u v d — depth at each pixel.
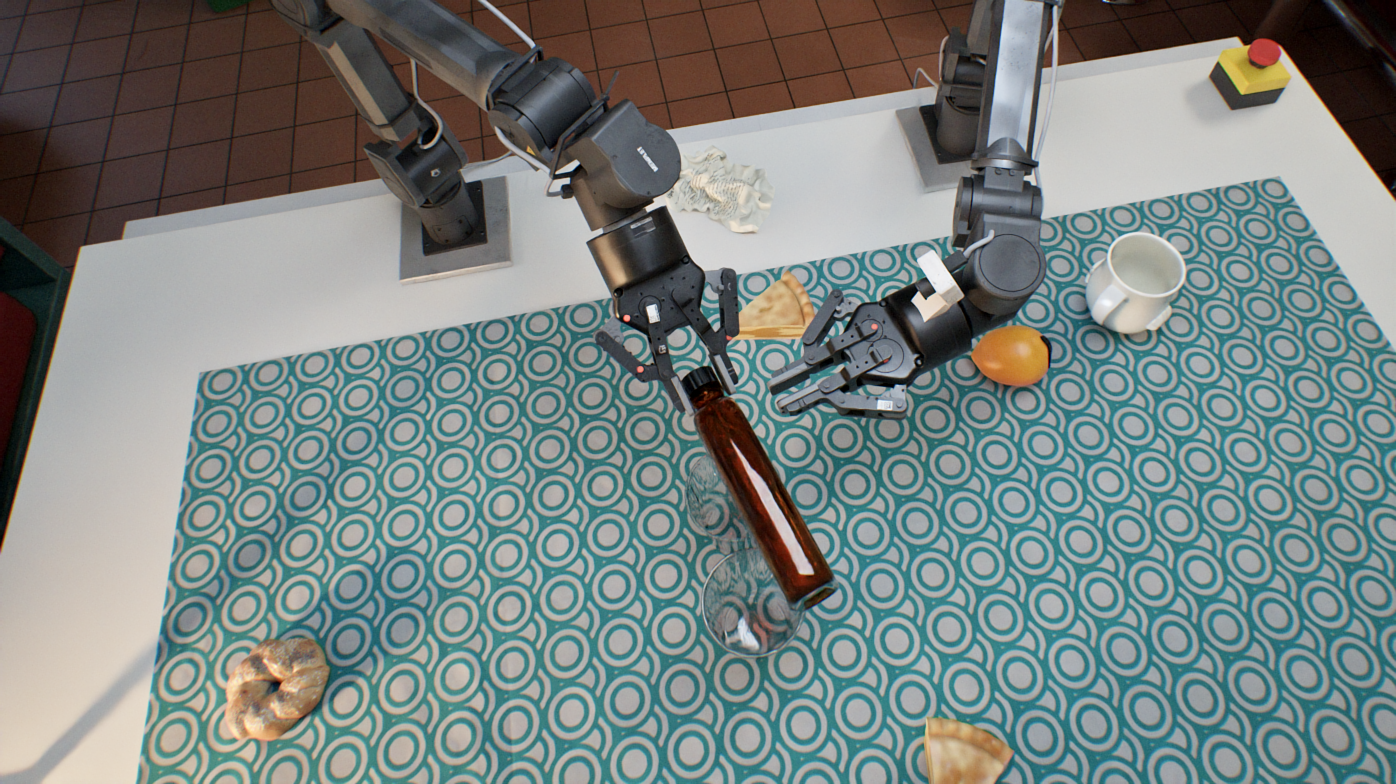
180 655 0.887
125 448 1.010
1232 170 1.188
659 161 0.693
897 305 0.774
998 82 0.810
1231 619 0.882
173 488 0.983
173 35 2.420
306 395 1.039
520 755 0.833
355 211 1.185
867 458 0.982
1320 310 1.069
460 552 0.937
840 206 1.170
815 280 1.108
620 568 0.924
